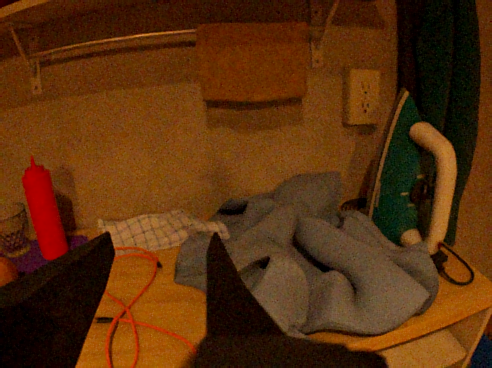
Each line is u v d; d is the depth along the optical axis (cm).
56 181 66.2
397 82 71.7
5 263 45.2
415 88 73.0
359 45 67.3
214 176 72.2
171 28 60.2
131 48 60.1
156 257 57.8
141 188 70.2
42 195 53.6
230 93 59.4
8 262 46.2
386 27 66.7
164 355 38.4
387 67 70.1
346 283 42.7
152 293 49.7
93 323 43.1
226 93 59.5
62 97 60.7
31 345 7.7
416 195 52.3
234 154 71.2
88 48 58.4
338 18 64.6
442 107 66.9
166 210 72.9
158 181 70.4
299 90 61.5
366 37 66.9
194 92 65.3
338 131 73.5
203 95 58.4
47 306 8.6
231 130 69.3
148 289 50.6
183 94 65.1
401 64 67.1
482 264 100.1
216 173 72.0
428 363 47.9
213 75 58.2
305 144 73.2
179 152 69.0
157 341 40.6
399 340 40.6
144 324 42.9
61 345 9.1
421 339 53.3
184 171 70.6
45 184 53.8
